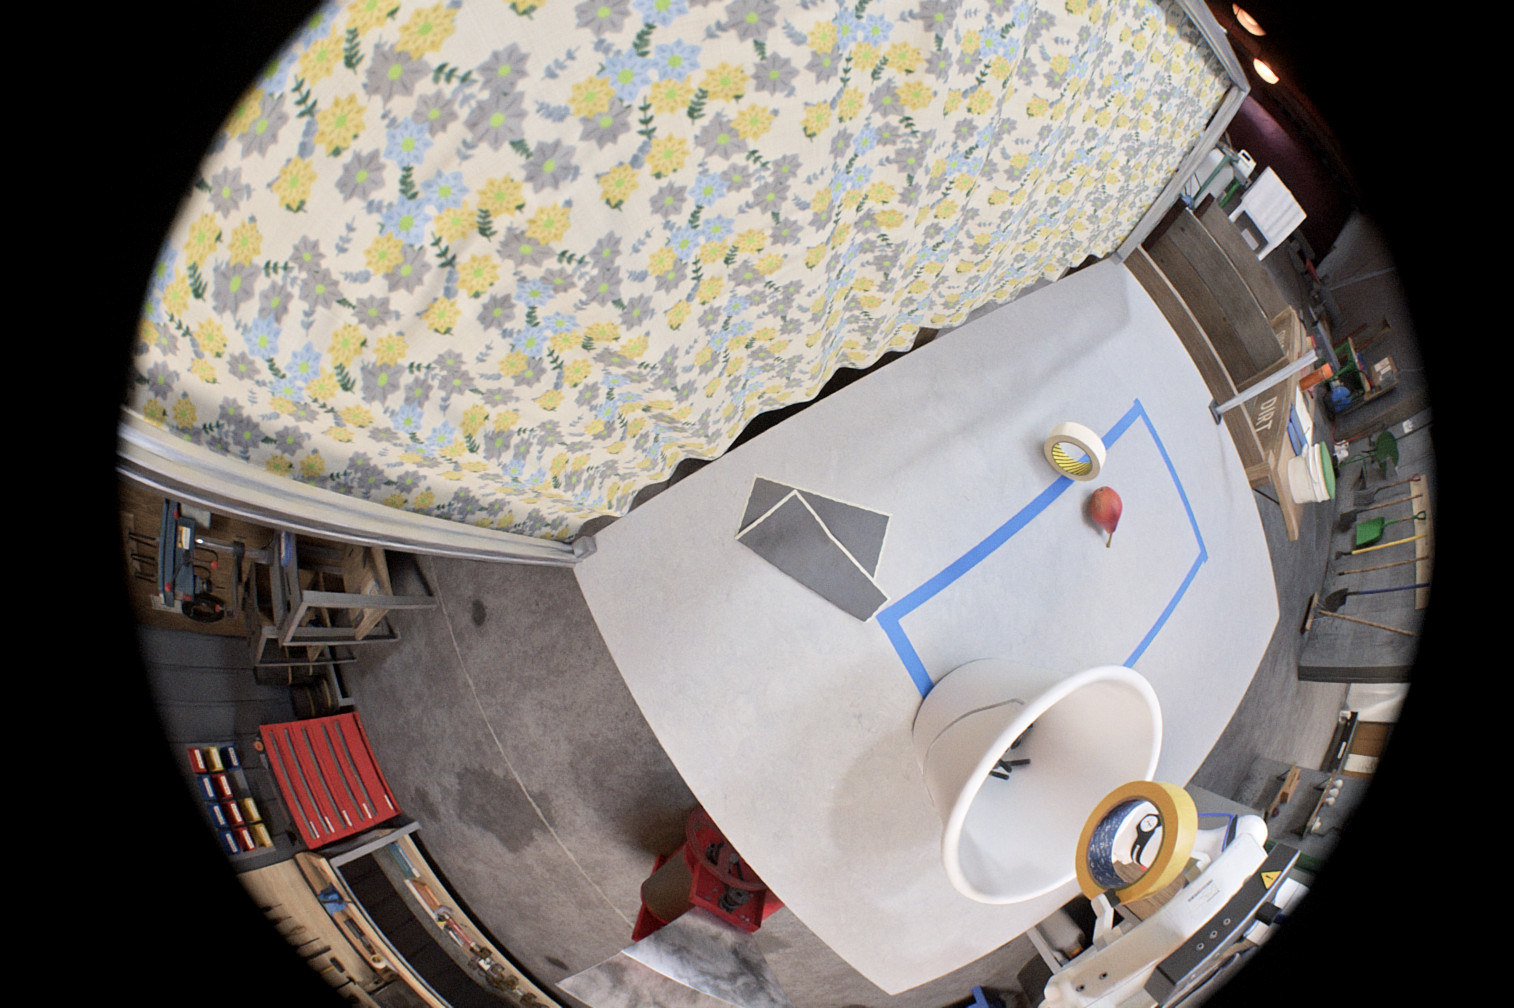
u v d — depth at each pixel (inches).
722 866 29.71
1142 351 23.88
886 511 22.59
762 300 13.88
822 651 21.09
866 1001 28.12
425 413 8.17
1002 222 14.75
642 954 14.35
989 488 22.42
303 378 3.88
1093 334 24.45
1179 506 20.68
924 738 16.68
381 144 2.21
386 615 52.88
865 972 13.88
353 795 29.61
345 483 7.33
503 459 12.23
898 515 22.49
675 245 9.64
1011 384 23.84
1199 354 26.70
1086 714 13.66
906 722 19.73
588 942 34.82
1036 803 13.26
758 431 55.20
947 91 6.82
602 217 7.20
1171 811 3.81
